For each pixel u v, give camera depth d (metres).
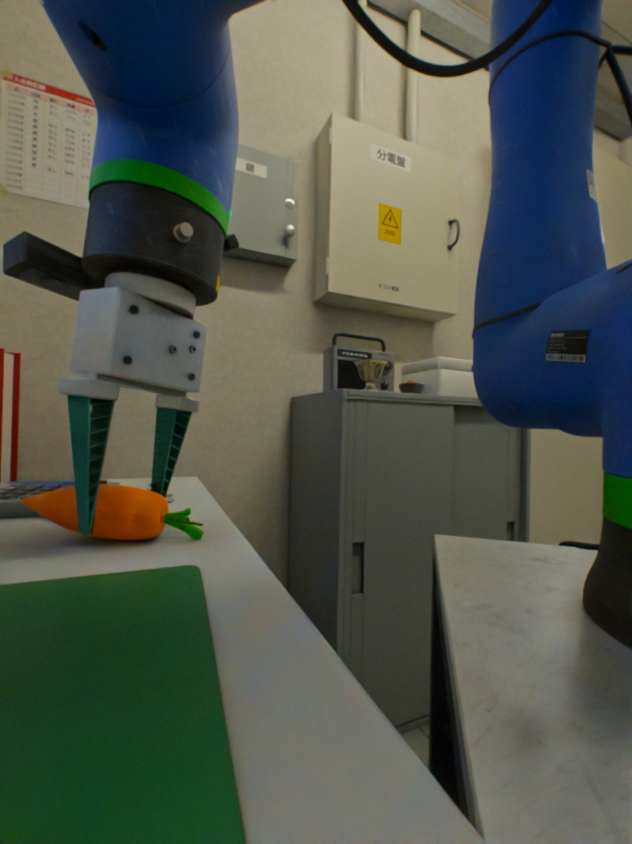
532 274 0.358
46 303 0.969
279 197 1.141
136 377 0.273
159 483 0.323
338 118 1.171
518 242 0.368
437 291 1.328
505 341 0.366
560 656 0.205
